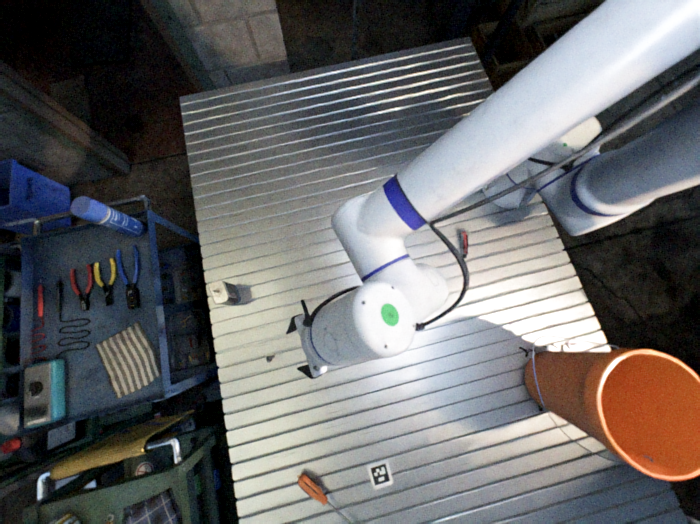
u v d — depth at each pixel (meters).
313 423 0.790
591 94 0.263
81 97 1.996
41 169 1.642
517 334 0.832
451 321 0.852
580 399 0.585
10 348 0.929
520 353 0.819
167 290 1.156
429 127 0.994
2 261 0.878
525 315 0.843
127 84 2.023
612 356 0.564
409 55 1.066
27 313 0.811
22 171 1.528
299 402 0.792
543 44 1.773
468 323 0.839
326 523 0.726
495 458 0.758
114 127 1.941
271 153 0.973
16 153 1.493
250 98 1.025
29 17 2.170
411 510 0.732
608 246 1.728
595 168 0.582
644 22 0.230
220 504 0.984
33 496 1.442
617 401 0.696
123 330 0.810
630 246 1.727
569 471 0.750
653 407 0.625
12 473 1.076
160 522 0.715
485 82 1.036
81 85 2.001
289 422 0.780
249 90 1.035
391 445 0.766
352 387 0.800
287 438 0.771
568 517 0.726
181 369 1.103
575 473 0.749
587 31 0.253
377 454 0.761
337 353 0.336
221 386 0.803
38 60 2.076
